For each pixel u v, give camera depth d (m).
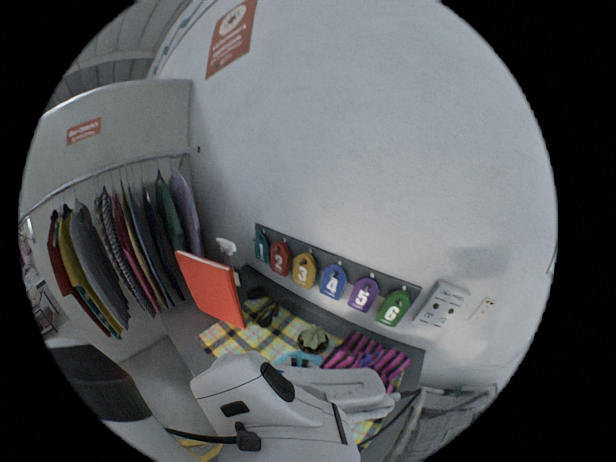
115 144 0.533
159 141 0.782
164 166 0.877
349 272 0.516
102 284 0.393
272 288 0.774
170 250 1.079
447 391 0.229
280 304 0.687
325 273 0.553
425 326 0.360
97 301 0.343
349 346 0.487
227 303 0.497
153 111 0.654
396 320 0.406
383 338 0.496
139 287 0.593
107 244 0.371
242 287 0.765
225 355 0.156
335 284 0.540
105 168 0.391
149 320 0.960
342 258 0.523
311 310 0.659
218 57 0.539
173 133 0.840
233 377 0.068
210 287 0.489
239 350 0.470
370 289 0.460
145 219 0.862
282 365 0.161
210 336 0.501
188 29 0.585
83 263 0.269
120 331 0.421
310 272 0.573
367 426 0.185
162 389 0.609
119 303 0.488
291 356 0.209
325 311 0.652
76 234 0.257
